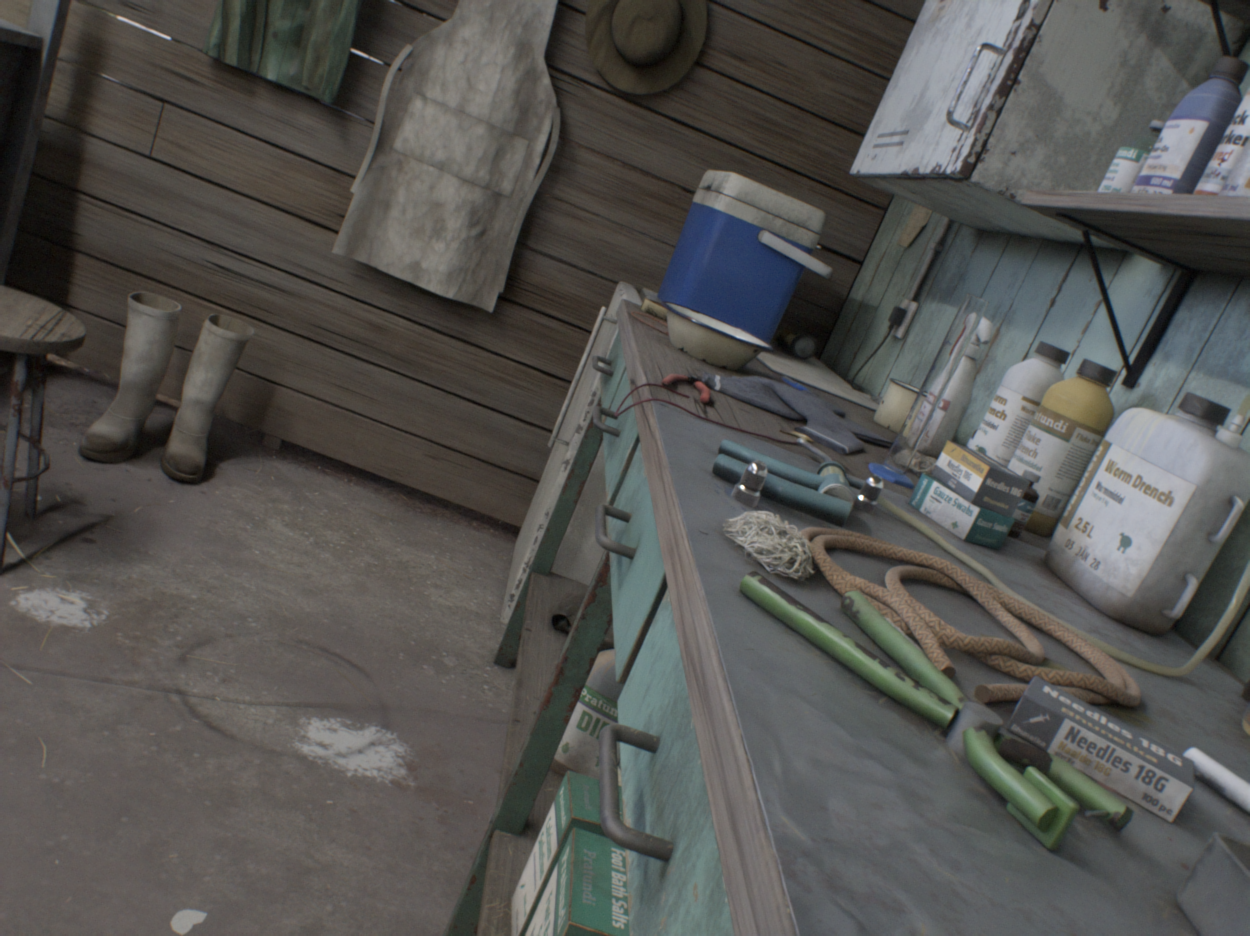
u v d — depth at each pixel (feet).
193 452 8.713
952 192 5.644
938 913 1.350
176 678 6.131
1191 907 1.603
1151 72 4.841
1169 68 4.839
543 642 6.582
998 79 4.884
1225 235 3.479
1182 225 3.614
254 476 9.374
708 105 9.365
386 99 9.274
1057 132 4.901
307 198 9.484
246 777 5.558
